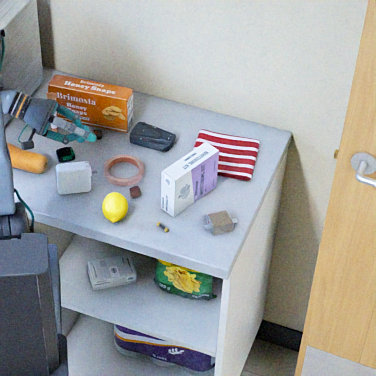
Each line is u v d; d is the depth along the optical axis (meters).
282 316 2.946
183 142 2.387
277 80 2.345
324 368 2.775
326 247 2.443
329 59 2.248
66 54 2.545
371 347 2.631
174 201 2.153
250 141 2.381
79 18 2.445
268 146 2.388
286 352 3.022
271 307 2.937
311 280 2.787
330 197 2.323
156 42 2.405
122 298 2.519
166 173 2.122
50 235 2.496
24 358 1.707
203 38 2.342
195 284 2.456
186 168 2.137
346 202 2.313
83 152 2.344
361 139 2.167
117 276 2.522
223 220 2.148
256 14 2.239
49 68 2.593
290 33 2.239
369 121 2.124
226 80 2.404
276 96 2.380
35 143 2.362
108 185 2.261
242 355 2.738
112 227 2.159
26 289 1.574
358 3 2.120
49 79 2.557
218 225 2.137
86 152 2.345
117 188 2.254
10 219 1.809
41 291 1.589
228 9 2.258
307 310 2.637
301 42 2.245
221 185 2.276
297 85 2.333
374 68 2.027
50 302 1.632
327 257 2.466
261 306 2.850
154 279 2.572
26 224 1.814
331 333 2.660
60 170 2.177
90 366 2.789
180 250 2.115
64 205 2.206
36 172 2.261
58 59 2.568
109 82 2.556
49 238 2.495
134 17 2.377
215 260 2.097
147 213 2.197
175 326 2.458
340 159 2.231
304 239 2.684
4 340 1.663
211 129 2.428
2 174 1.782
